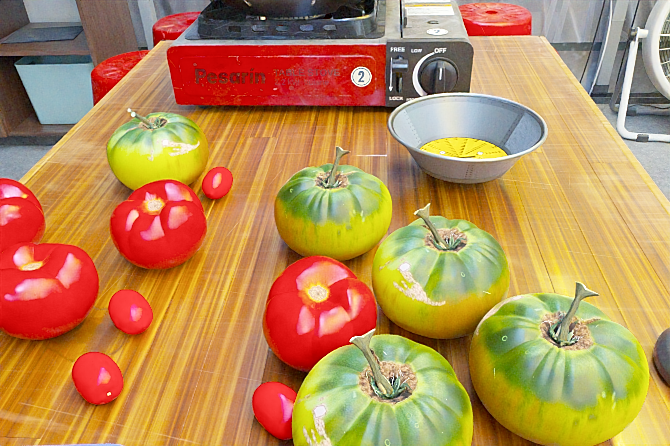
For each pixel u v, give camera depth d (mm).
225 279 461
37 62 2323
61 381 380
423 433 267
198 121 712
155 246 436
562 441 299
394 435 267
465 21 2011
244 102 713
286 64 680
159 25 2083
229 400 364
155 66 883
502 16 2041
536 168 591
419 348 312
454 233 392
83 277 395
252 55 678
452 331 368
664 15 2010
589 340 309
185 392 370
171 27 2058
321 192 438
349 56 668
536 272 456
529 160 605
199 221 454
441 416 274
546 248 481
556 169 588
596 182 565
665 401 353
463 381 370
